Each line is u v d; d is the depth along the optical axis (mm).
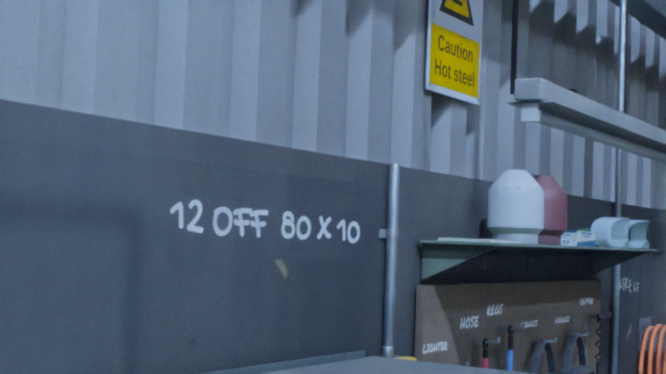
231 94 1841
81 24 1506
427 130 2414
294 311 1588
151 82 1664
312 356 1631
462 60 2544
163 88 1672
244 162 1478
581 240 2350
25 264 1140
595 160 3529
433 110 2521
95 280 1230
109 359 1251
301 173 1602
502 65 2866
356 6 2192
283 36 1911
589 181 3405
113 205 1255
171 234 1345
